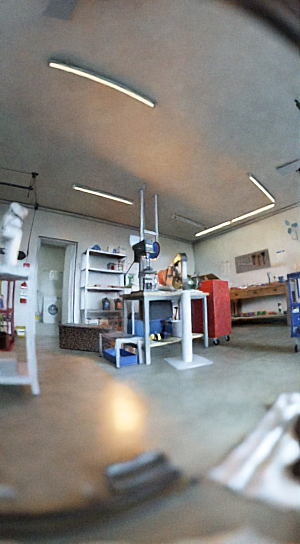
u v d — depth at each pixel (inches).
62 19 19.32
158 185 125.26
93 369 61.54
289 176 104.55
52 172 100.97
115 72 46.65
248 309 170.78
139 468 15.38
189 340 73.35
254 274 171.44
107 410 33.19
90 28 26.49
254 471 11.44
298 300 70.03
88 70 43.77
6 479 6.33
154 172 111.26
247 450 16.34
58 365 60.76
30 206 132.95
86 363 68.05
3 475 6.74
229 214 168.39
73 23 22.82
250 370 52.22
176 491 10.16
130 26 28.09
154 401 38.71
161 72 47.92
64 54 34.36
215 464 15.12
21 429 18.86
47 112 58.84
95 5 17.77
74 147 84.19
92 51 36.01
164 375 57.55
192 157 97.64
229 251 199.74
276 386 36.24
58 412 28.73
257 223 174.24
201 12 21.82
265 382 40.50
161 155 96.33
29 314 39.09
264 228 167.29
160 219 179.03
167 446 21.00
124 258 181.27
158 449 20.25
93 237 166.15
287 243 146.16
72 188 121.02
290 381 36.36
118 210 158.39
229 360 67.21
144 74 48.65
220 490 9.68
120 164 102.23
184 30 29.78
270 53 31.61
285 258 146.56
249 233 181.19
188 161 101.14
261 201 141.86
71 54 35.19
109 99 59.06
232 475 11.86
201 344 103.58
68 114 62.95
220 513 5.78
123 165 103.31
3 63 27.49
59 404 32.34
